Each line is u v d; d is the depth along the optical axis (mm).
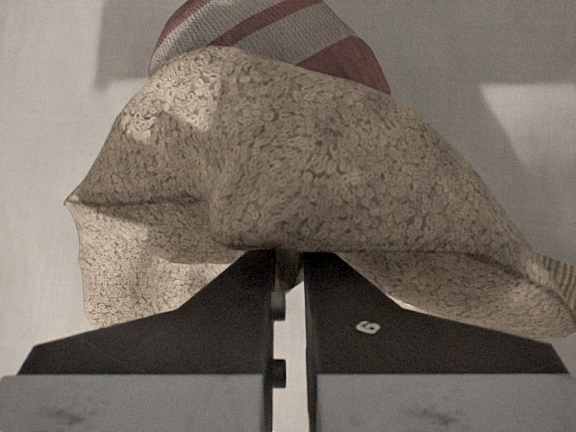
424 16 194
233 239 102
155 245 135
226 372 73
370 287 98
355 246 106
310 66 131
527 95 187
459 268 117
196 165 115
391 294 131
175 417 64
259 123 102
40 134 196
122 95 197
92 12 203
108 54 200
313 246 104
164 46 138
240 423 63
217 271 168
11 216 192
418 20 194
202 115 109
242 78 106
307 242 103
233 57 109
